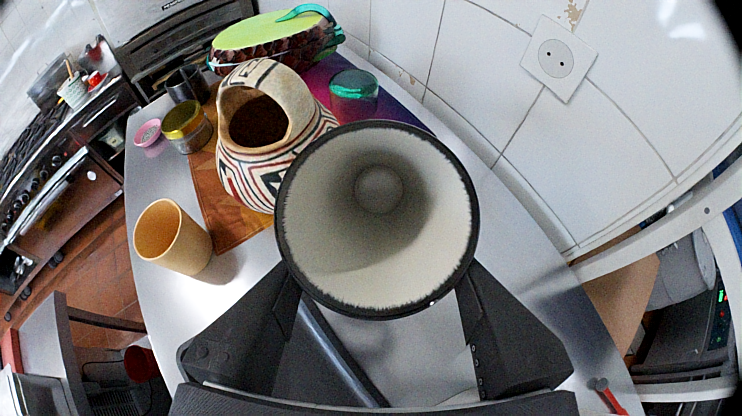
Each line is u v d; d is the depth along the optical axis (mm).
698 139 92
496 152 404
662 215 439
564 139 271
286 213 112
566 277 299
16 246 772
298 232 122
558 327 268
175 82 424
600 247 450
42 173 765
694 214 112
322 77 482
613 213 240
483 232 333
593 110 211
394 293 124
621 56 141
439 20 338
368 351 269
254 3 1086
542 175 336
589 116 220
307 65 449
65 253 1312
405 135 100
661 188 159
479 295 92
